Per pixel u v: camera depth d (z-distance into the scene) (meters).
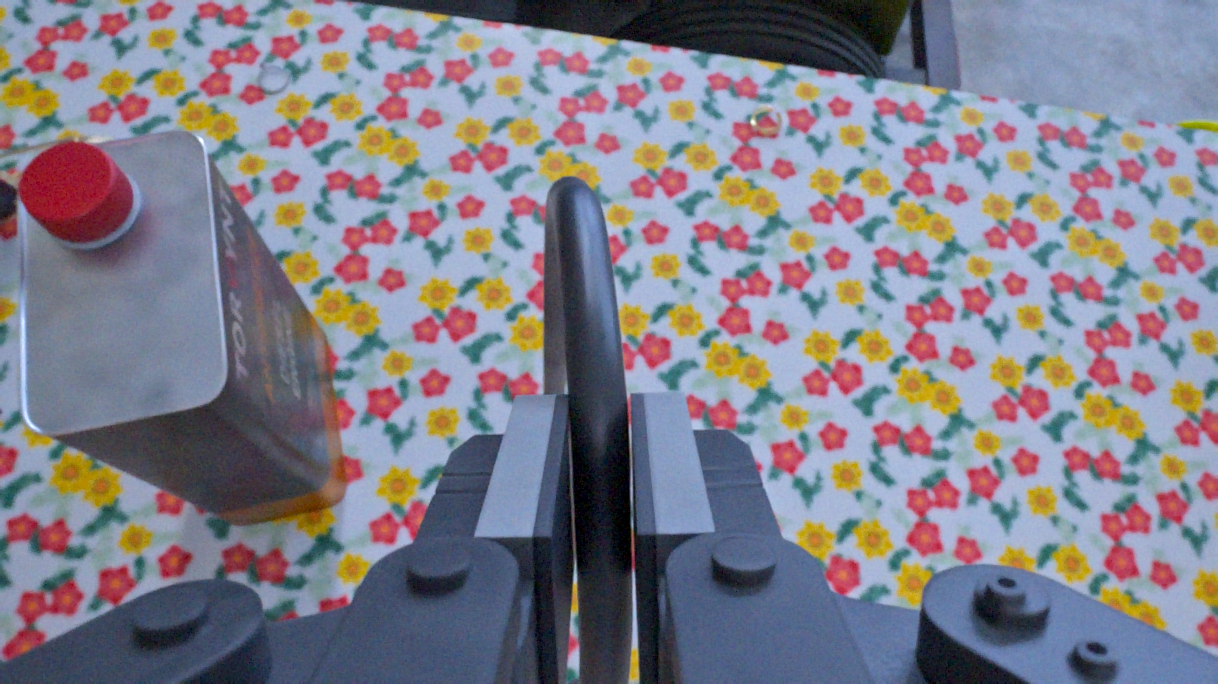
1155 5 1.665
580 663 0.114
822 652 0.056
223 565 0.442
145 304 0.290
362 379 0.483
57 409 0.275
